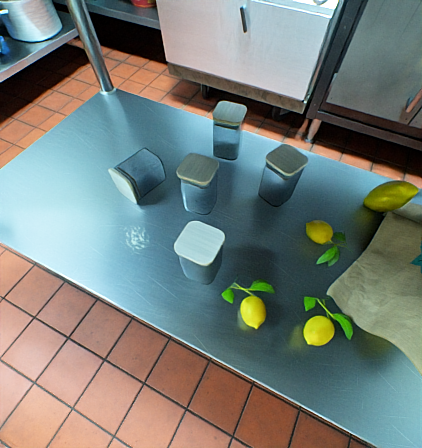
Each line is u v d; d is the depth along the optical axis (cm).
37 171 52.1
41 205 47.9
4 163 111.3
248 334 37.2
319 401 33.2
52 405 68.6
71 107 130.7
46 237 44.6
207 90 132.0
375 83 85.3
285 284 40.9
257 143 56.8
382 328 34.0
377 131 98.8
